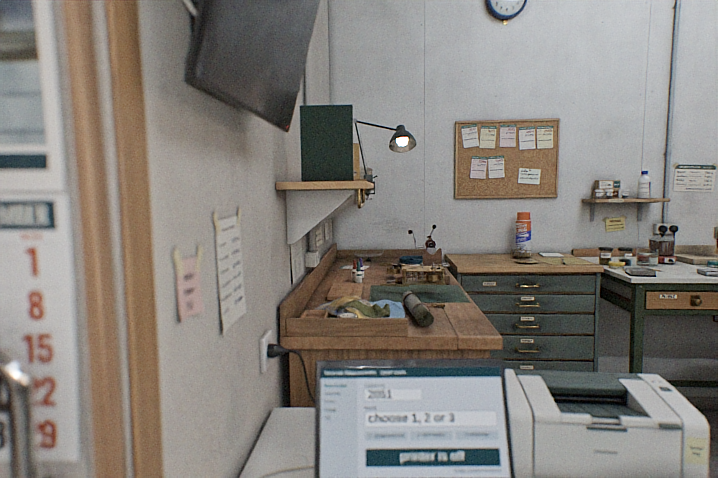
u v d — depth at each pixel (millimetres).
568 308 2441
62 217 533
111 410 560
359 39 2825
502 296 2453
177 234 723
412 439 903
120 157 557
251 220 1127
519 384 1045
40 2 511
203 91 835
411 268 1872
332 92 2861
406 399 921
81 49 519
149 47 645
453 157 2860
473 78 2812
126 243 566
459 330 1418
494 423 909
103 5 543
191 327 773
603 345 2918
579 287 2428
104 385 549
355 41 2827
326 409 917
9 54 517
